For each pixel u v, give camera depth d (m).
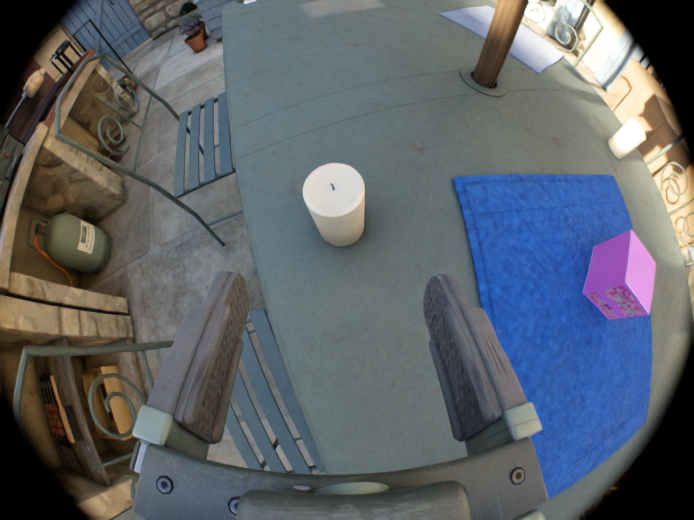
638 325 0.192
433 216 0.272
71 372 0.561
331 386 0.235
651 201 0.239
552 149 0.284
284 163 0.308
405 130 0.306
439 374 0.093
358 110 0.322
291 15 0.440
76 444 0.458
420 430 0.214
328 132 0.315
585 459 0.154
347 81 0.342
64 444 0.445
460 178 0.277
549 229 0.250
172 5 1.758
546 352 0.214
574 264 0.234
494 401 0.059
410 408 0.222
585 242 0.239
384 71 0.344
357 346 0.244
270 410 0.490
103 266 1.136
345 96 0.332
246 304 0.120
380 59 0.354
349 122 0.317
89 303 0.796
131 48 2.028
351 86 0.338
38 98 0.650
